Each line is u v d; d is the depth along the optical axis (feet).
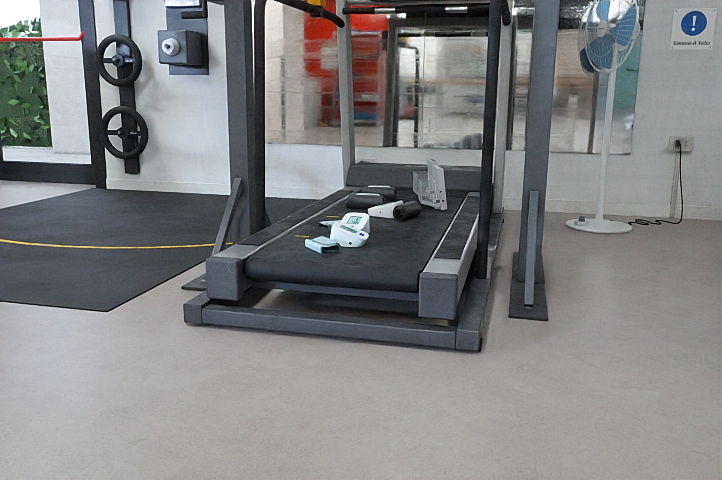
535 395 4.998
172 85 13.975
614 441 4.351
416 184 9.806
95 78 14.324
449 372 5.390
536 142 7.461
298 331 6.084
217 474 3.932
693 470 4.026
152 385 5.098
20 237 9.970
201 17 8.185
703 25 11.385
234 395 4.946
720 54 11.427
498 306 7.057
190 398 4.891
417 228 7.801
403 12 10.222
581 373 5.398
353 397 4.934
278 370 5.394
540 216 7.627
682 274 8.379
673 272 8.469
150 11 13.736
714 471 4.018
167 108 14.116
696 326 6.515
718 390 5.115
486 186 7.076
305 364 5.517
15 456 4.100
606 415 4.700
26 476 3.891
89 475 3.908
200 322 6.312
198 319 6.311
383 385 5.140
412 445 4.276
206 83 13.784
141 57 13.721
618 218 12.064
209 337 6.092
